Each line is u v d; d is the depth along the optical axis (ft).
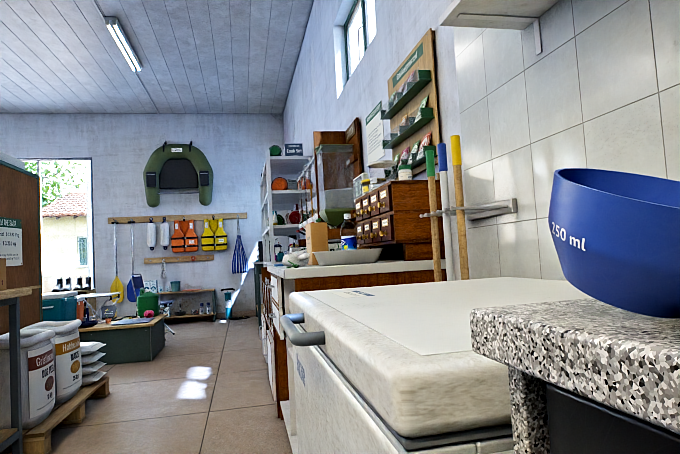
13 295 7.132
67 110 24.015
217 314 25.222
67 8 14.595
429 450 1.146
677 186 0.903
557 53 3.716
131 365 14.673
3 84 20.189
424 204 5.852
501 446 1.178
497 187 4.679
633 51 3.001
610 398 0.640
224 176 25.837
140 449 7.924
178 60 18.868
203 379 12.444
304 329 3.018
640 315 0.813
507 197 4.511
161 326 17.314
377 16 8.466
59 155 24.227
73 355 9.722
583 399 0.857
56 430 9.072
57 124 24.310
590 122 3.401
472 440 1.172
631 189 0.956
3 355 7.814
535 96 4.017
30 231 10.609
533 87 4.039
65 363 9.406
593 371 0.670
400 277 5.673
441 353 1.252
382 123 8.407
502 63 4.492
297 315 2.773
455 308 2.149
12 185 9.853
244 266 25.274
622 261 0.720
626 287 0.741
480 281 3.707
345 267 5.532
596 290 0.791
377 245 6.916
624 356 0.613
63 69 19.052
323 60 13.812
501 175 4.598
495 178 4.709
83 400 9.651
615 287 0.756
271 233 15.010
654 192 0.933
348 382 1.758
